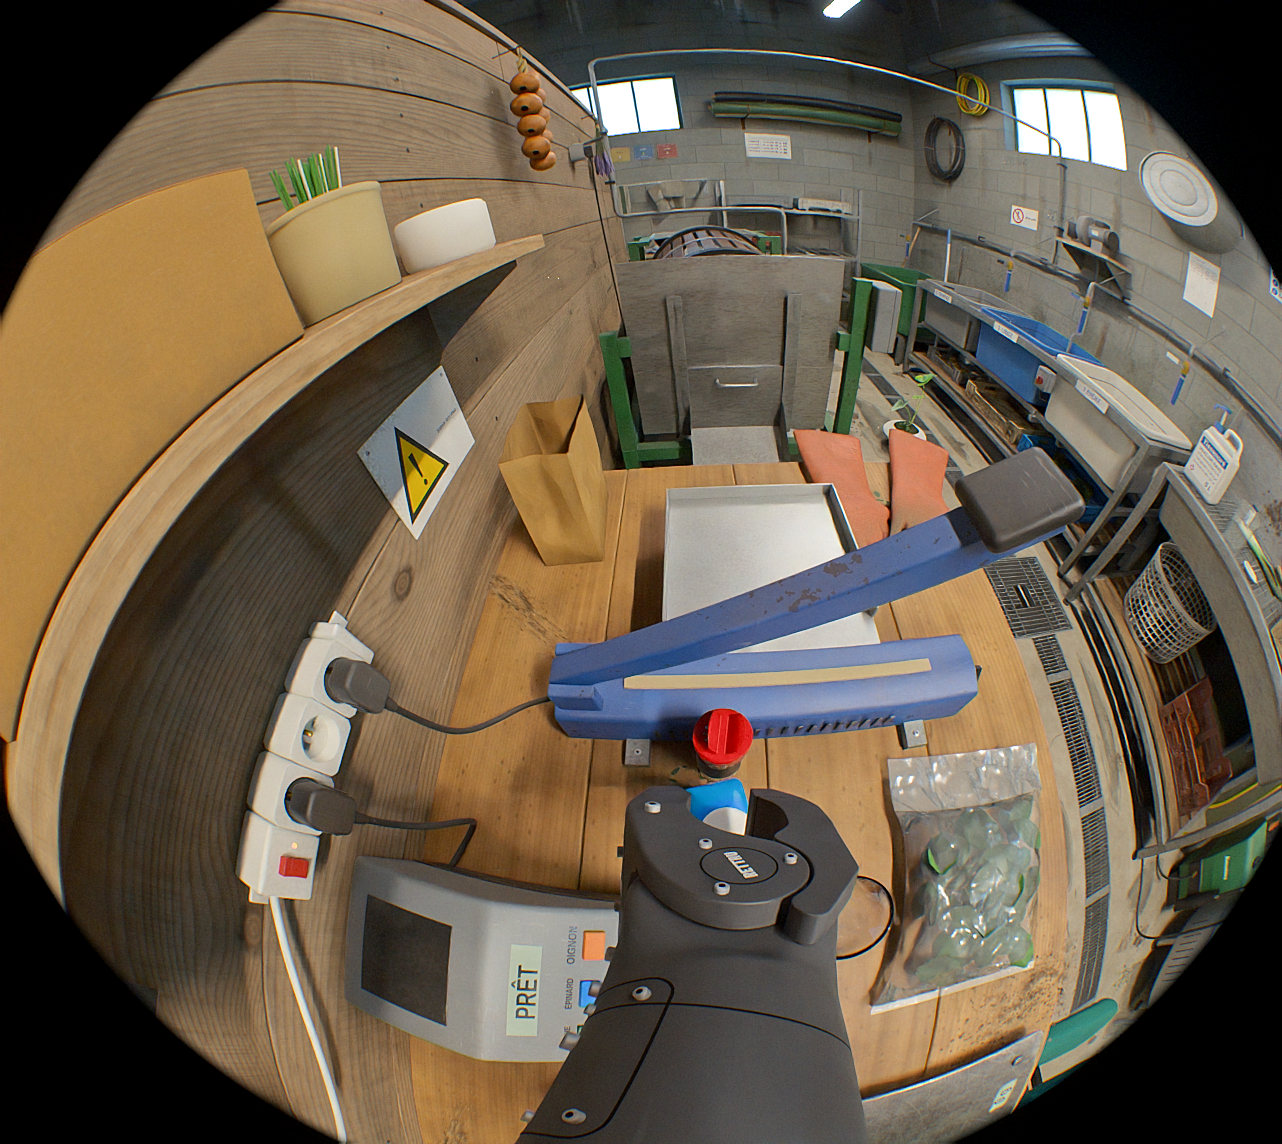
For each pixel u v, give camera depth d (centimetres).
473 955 16.8
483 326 55.7
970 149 132.7
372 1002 12.1
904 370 273.6
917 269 293.1
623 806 37.3
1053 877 20.1
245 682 19.5
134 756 8.7
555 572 59.8
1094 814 67.1
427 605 44.2
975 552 20.0
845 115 172.3
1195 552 54.1
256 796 16.6
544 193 73.5
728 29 122.2
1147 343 81.3
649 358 118.0
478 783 39.8
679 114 217.1
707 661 40.6
